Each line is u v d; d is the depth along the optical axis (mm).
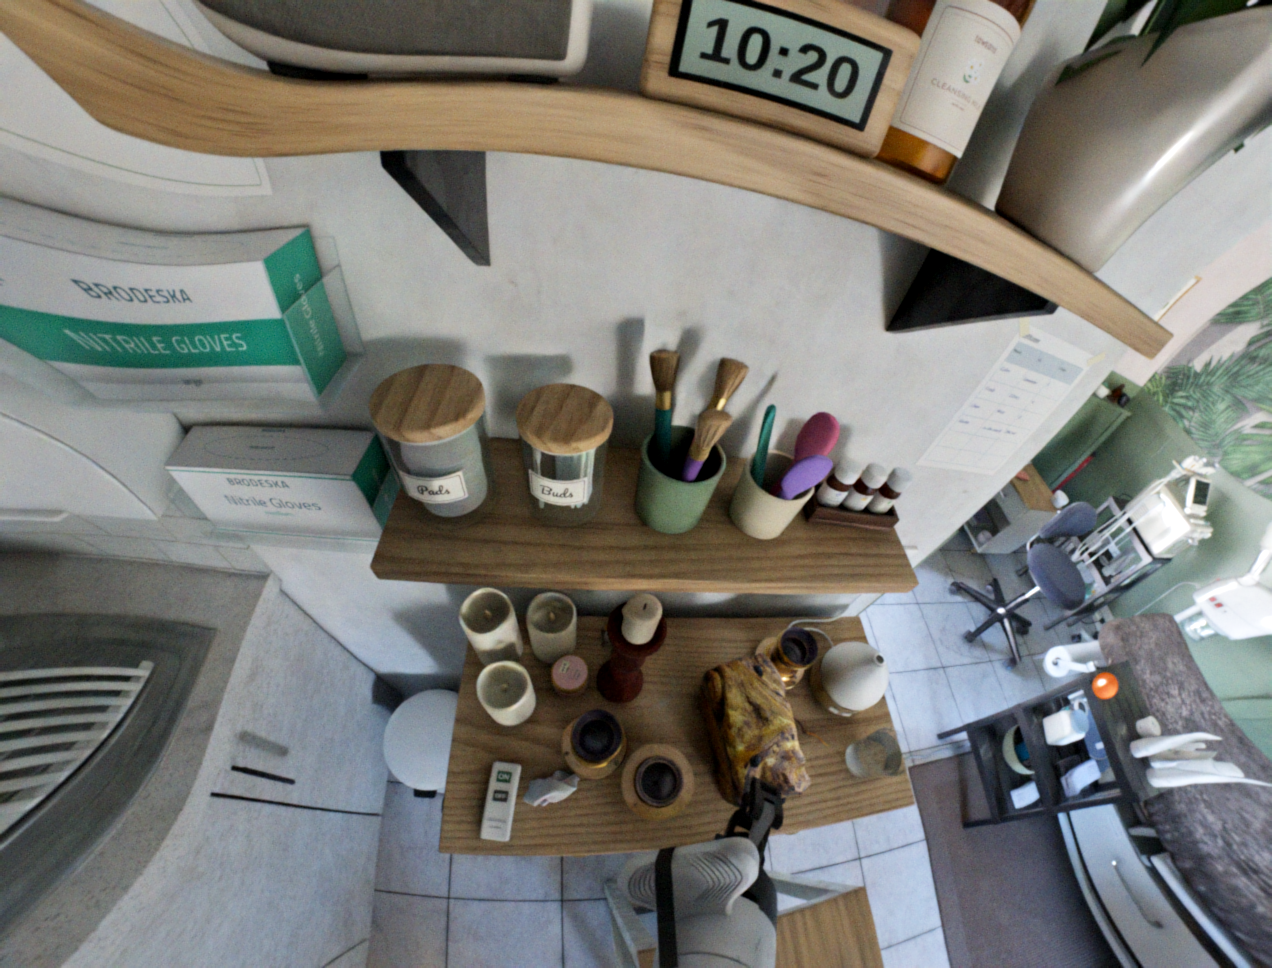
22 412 227
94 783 369
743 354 376
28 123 183
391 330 324
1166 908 869
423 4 100
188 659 474
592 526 383
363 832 868
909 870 1207
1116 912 949
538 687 638
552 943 947
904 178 133
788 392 414
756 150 126
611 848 519
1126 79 130
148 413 305
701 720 654
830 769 637
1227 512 1499
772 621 792
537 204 264
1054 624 1953
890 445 484
